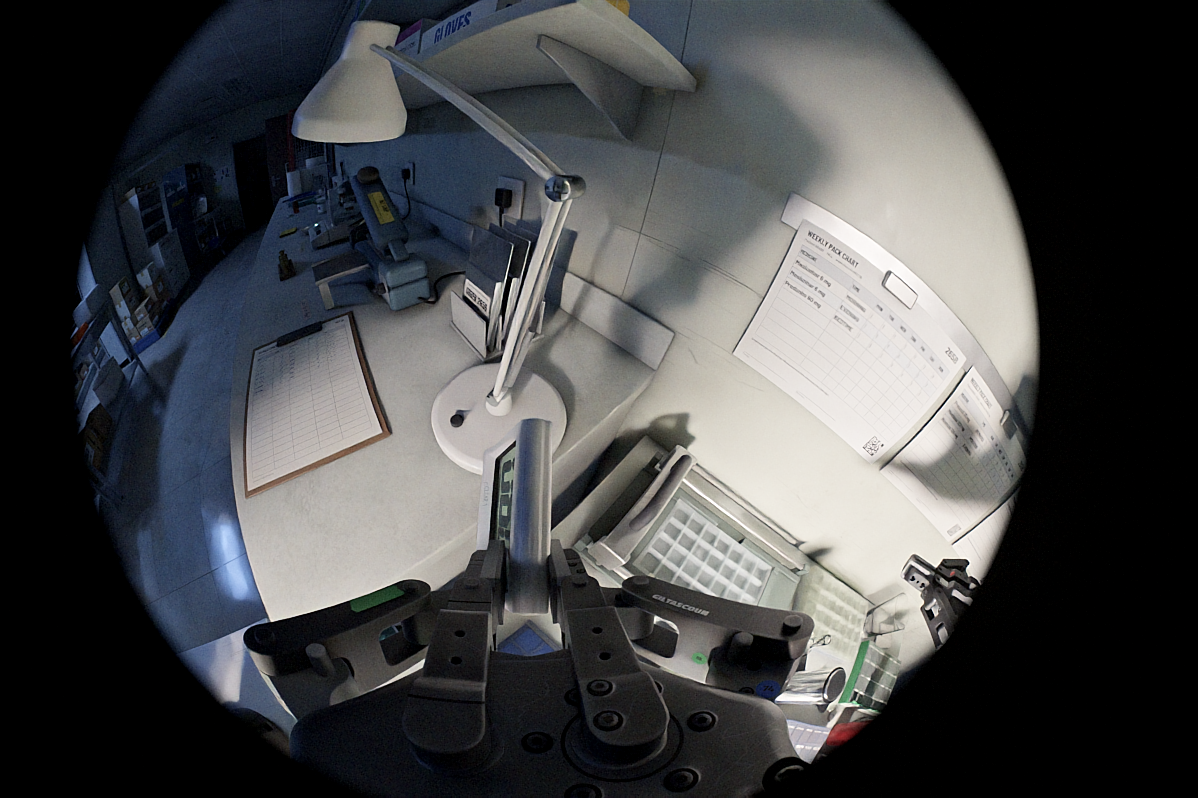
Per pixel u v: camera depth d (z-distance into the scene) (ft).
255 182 18.619
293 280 1.774
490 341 1.417
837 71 0.332
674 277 1.285
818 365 0.890
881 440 0.695
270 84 5.651
